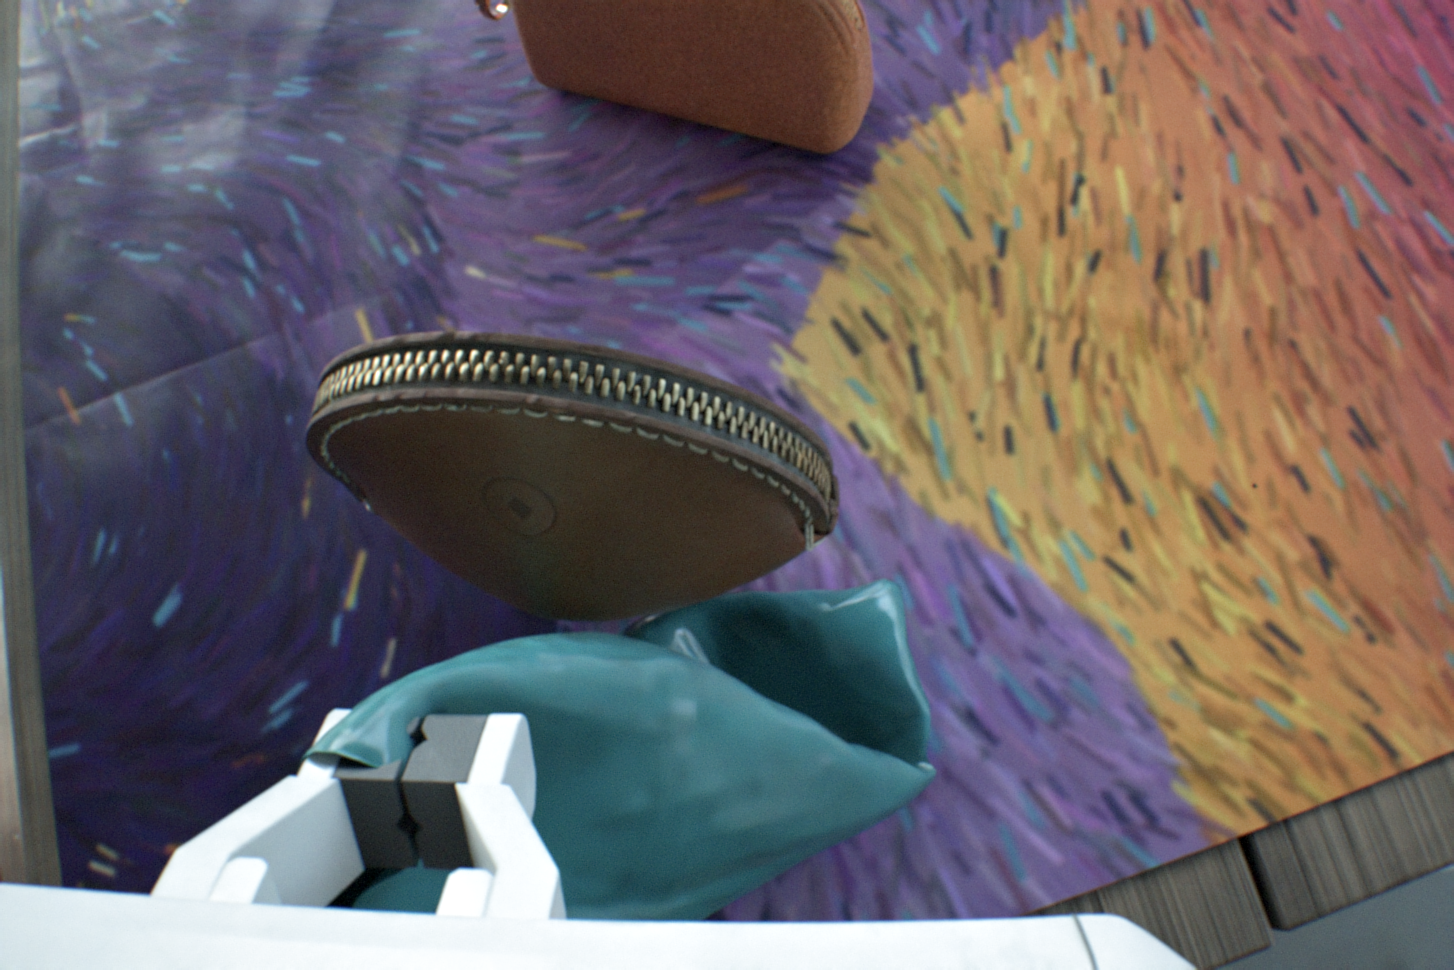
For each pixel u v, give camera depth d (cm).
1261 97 34.3
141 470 35.0
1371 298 31.7
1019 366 32.4
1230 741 28.3
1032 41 35.9
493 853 14.2
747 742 22.4
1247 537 30.0
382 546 33.0
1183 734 28.5
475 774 15.7
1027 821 28.4
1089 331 32.5
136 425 35.5
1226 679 28.8
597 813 20.7
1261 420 31.0
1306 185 33.1
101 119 40.2
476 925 12.3
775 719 23.0
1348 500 29.9
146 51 41.0
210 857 14.0
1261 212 33.0
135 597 33.5
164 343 36.4
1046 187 34.1
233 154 38.6
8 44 42.5
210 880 13.7
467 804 15.1
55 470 35.4
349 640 32.2
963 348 32.8
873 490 31.7
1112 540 30.4
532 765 17.6
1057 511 30.9
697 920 24.3
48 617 33.7
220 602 33.1
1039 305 32.9
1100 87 35.1
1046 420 31.8
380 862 16.4
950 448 31.9
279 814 14.8
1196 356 31.8
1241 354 31.7
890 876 28.4
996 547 30.8
